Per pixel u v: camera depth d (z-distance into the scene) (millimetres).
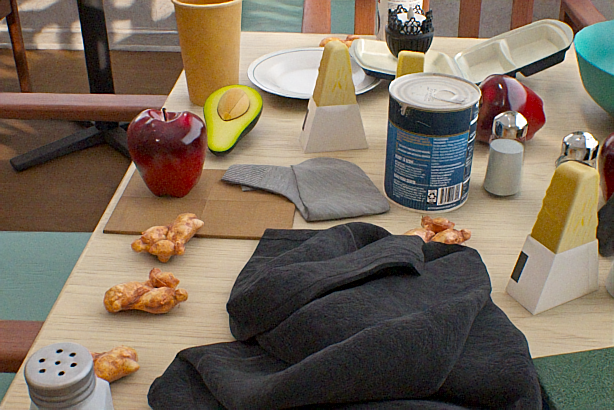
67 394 451
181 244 702
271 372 558
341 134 882
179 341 620
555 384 534
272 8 2227
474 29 1653
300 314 544
